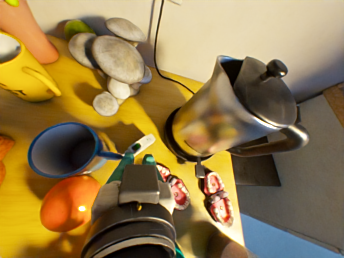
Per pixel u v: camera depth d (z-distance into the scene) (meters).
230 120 0.138
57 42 0.303
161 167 0.247
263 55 0.336
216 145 0.189
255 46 0.314
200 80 0.443
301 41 0.296
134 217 0.071
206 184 0.274
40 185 0.197
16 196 0.184
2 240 0.164
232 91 0.125
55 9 0.265
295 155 0.503
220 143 0.179
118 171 0.145
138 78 0.217
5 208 0.176
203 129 0.178
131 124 0.286
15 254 0.164
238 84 0.122
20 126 0.217
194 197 0.270
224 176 0.316
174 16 0.264
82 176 0.182
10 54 0.204
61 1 0.251
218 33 0.291
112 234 0.066
